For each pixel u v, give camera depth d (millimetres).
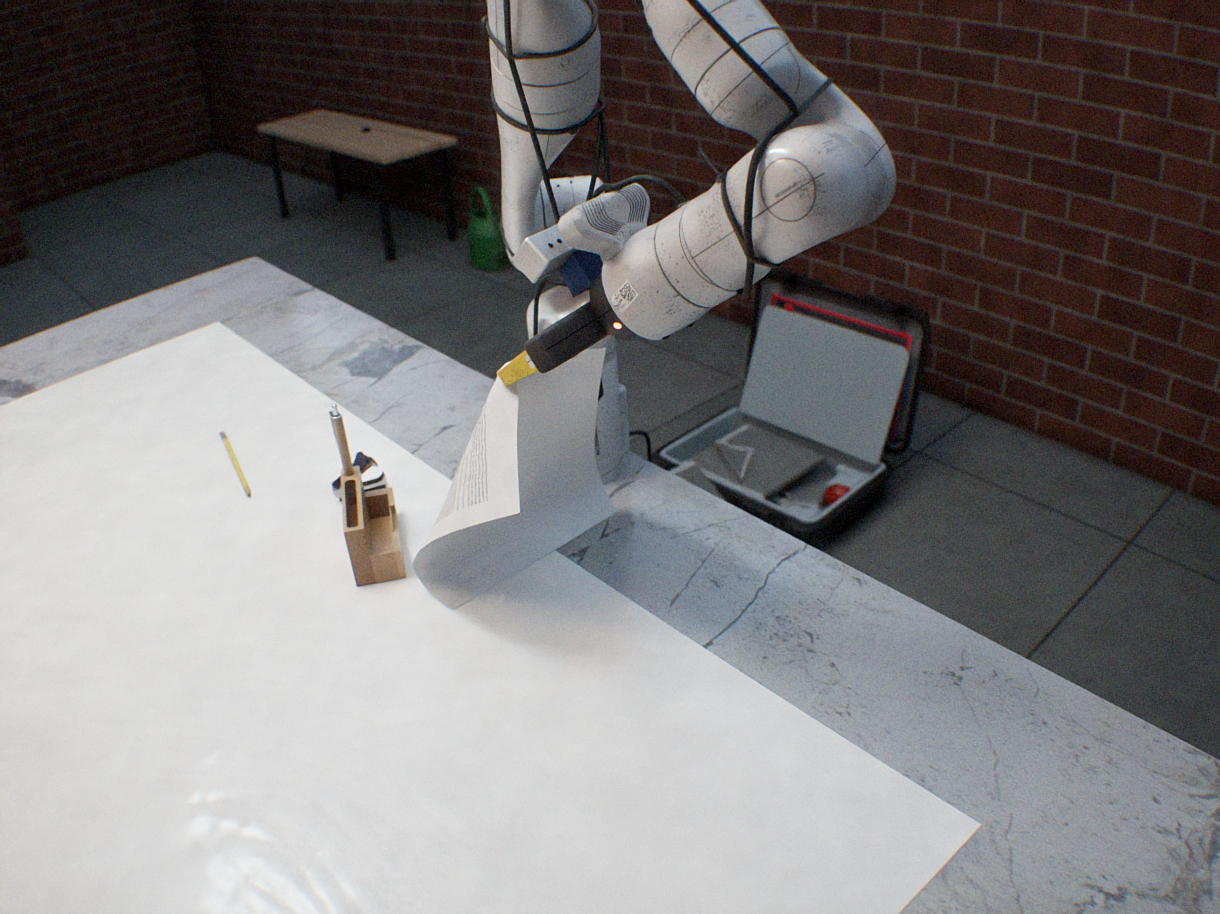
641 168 3403
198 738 816
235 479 1177
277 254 4287
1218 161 1984
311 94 4981
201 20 5715
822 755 770
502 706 838
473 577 988
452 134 4168
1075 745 752
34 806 747
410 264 4041
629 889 676
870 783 741
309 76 4926
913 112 2541
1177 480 2361
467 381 1361
